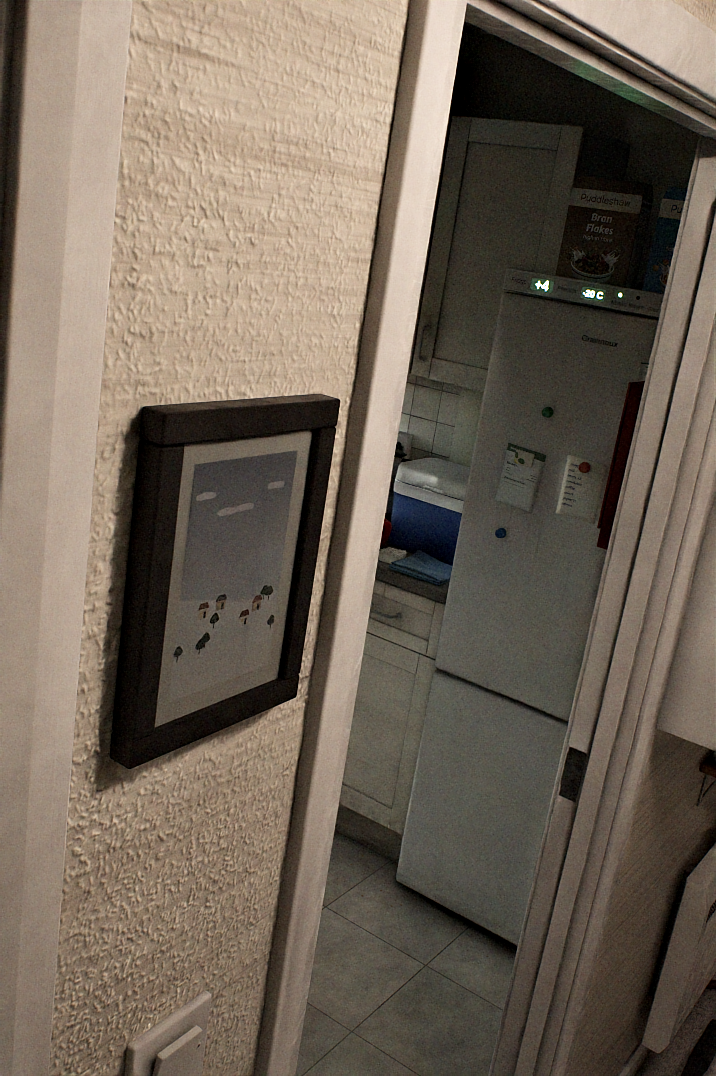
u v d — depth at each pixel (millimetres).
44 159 503
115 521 627
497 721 2749
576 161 2725
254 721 804
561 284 2470
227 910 849
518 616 2667
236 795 813
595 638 1692
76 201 520
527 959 1859
